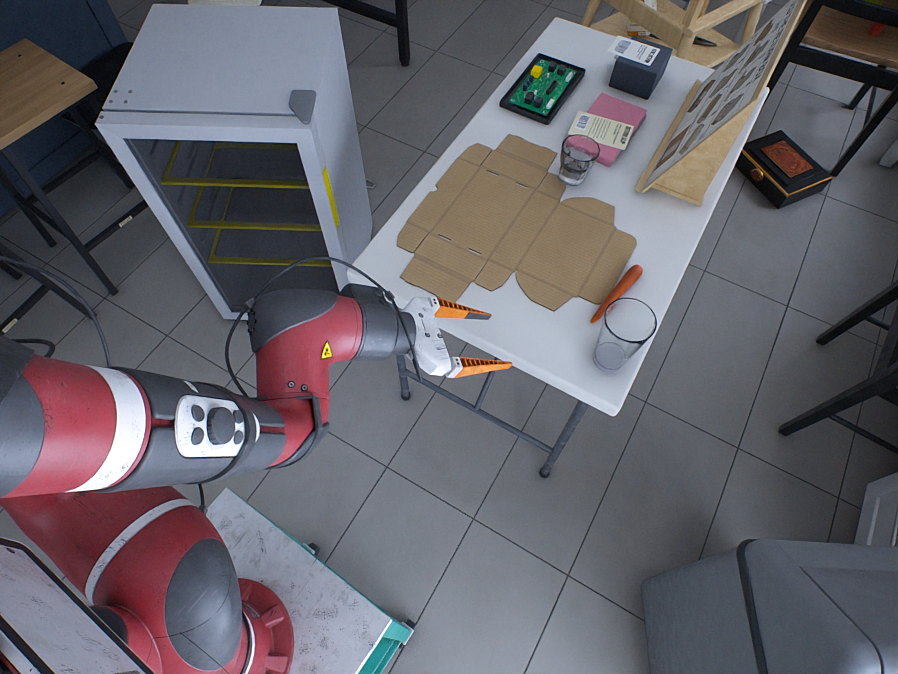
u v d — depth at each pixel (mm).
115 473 392
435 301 849
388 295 773
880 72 1997
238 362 1915
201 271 1729
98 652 469
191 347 1943
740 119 1081
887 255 2131
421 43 2756
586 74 1501
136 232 2188
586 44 1563
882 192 2285
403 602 1557
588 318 1135
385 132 2455
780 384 1874
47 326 1984
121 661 486
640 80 1418
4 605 425
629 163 1343
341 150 1564
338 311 695
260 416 539
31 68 1646
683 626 1273
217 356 1926
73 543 587
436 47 2741
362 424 1807
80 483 374
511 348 1102
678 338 1959
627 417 1818
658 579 1440
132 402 396
